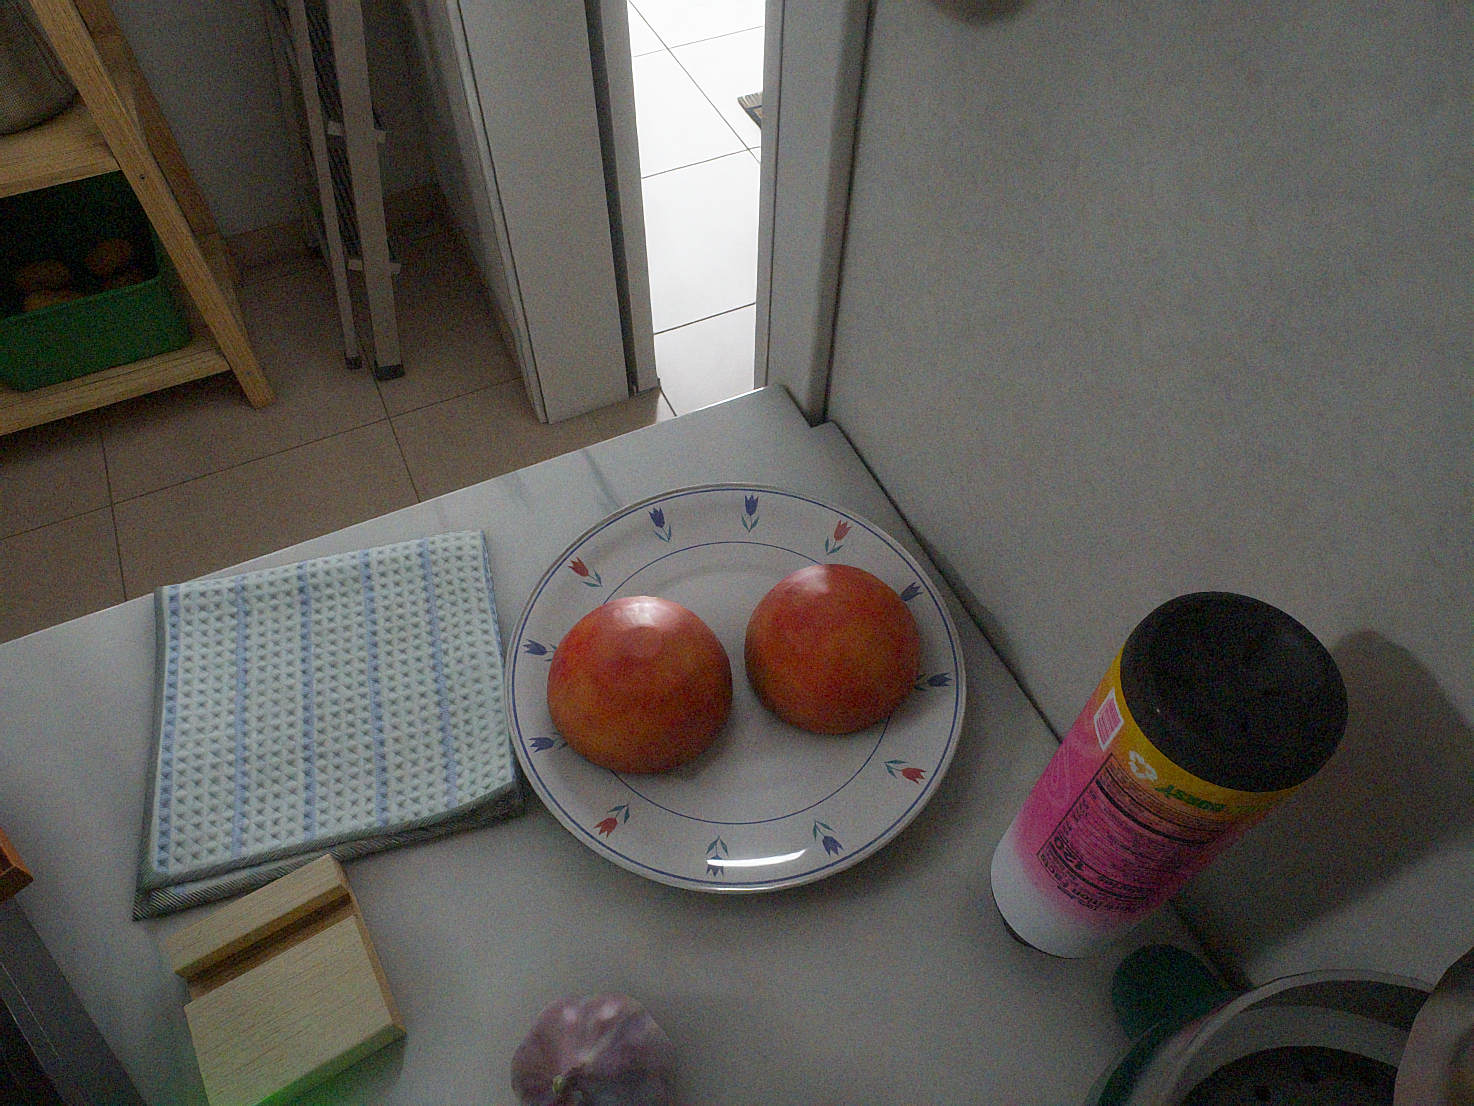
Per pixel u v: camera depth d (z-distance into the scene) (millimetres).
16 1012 337
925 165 407
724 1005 399
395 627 490
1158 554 357
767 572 507
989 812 445
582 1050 350
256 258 1998
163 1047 388
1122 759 261
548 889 424
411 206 2057
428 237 2068
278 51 1678
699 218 2111
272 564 517
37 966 384
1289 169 256
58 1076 328
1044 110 331
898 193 433
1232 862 380
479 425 1775
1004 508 444
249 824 432
